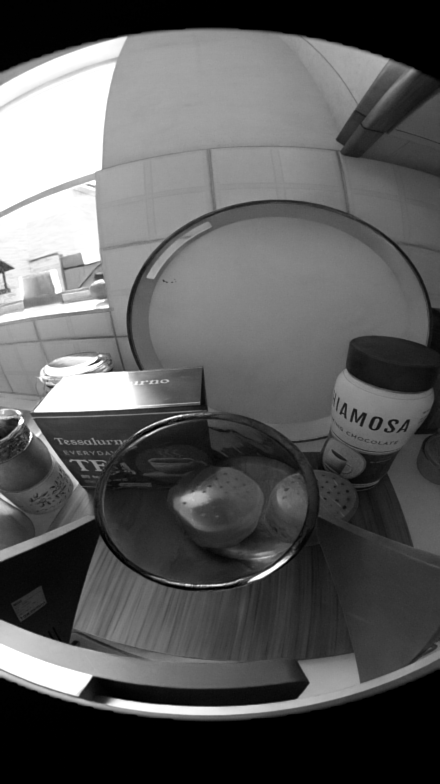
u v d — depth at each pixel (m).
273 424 0.351
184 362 0.338
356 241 0.238
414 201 0.189
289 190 0.222
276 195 0.229
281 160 0.197
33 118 0.196
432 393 0.152
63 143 0.278
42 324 0.376
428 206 0.187
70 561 0.051
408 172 0.163
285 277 0.274
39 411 0.178
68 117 0.220
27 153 0.285
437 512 0.164
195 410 0.182
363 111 0.075
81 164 0.321
